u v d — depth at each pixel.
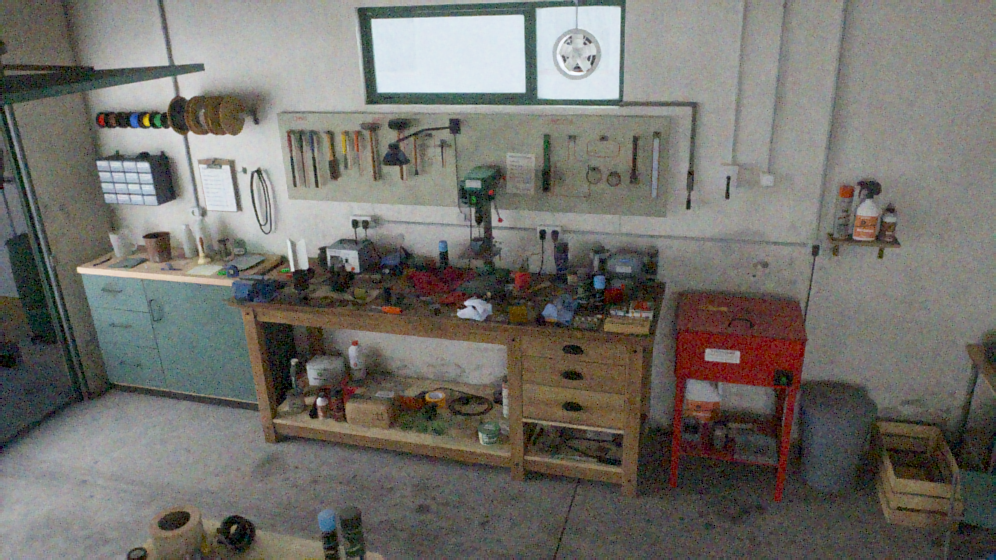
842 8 3.157
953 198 3.317
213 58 4.122
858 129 3.325
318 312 3.694
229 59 4.095
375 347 4.538
